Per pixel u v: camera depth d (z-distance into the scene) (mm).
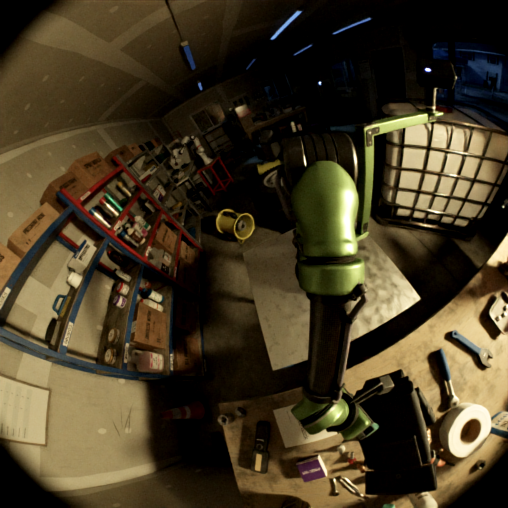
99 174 1060
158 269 1410
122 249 1077
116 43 422
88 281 704
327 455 233
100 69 568
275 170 1866
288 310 566
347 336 119
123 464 347
